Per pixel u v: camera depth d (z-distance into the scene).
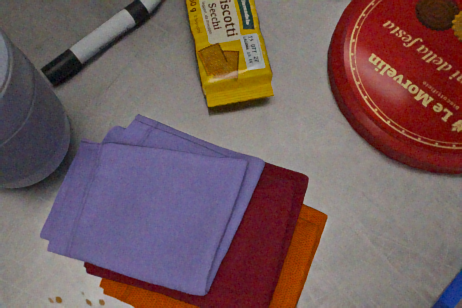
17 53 0.335
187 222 0.399
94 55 0.475
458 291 0.579
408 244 0.417
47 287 0.411
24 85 0.338
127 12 0.469
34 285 0.411
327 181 0.434
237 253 0.399
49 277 0.413
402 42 0.454
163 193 0.410
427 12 0.463
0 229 0.426
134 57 0.473
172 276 0.380
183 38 0.479
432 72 0.445
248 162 0.424
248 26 0.453
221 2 0.460
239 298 0.384
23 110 0.342
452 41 0.454
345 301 0.404
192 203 0.404
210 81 0.437
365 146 0.443
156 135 0.440
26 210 0.430
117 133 0.447
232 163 0.414
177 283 0.378
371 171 0.436
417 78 0.443
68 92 0.463
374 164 0.438
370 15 0.463
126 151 0.432
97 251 0.400
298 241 0.405
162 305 0.397
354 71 0.446
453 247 0.415
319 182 0.434
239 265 0.395
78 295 0.408
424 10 0.464
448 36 0.455
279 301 0.391
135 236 0.399
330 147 0.443
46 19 0.487
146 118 0.452
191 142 0.435
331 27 0.480
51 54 0.476
